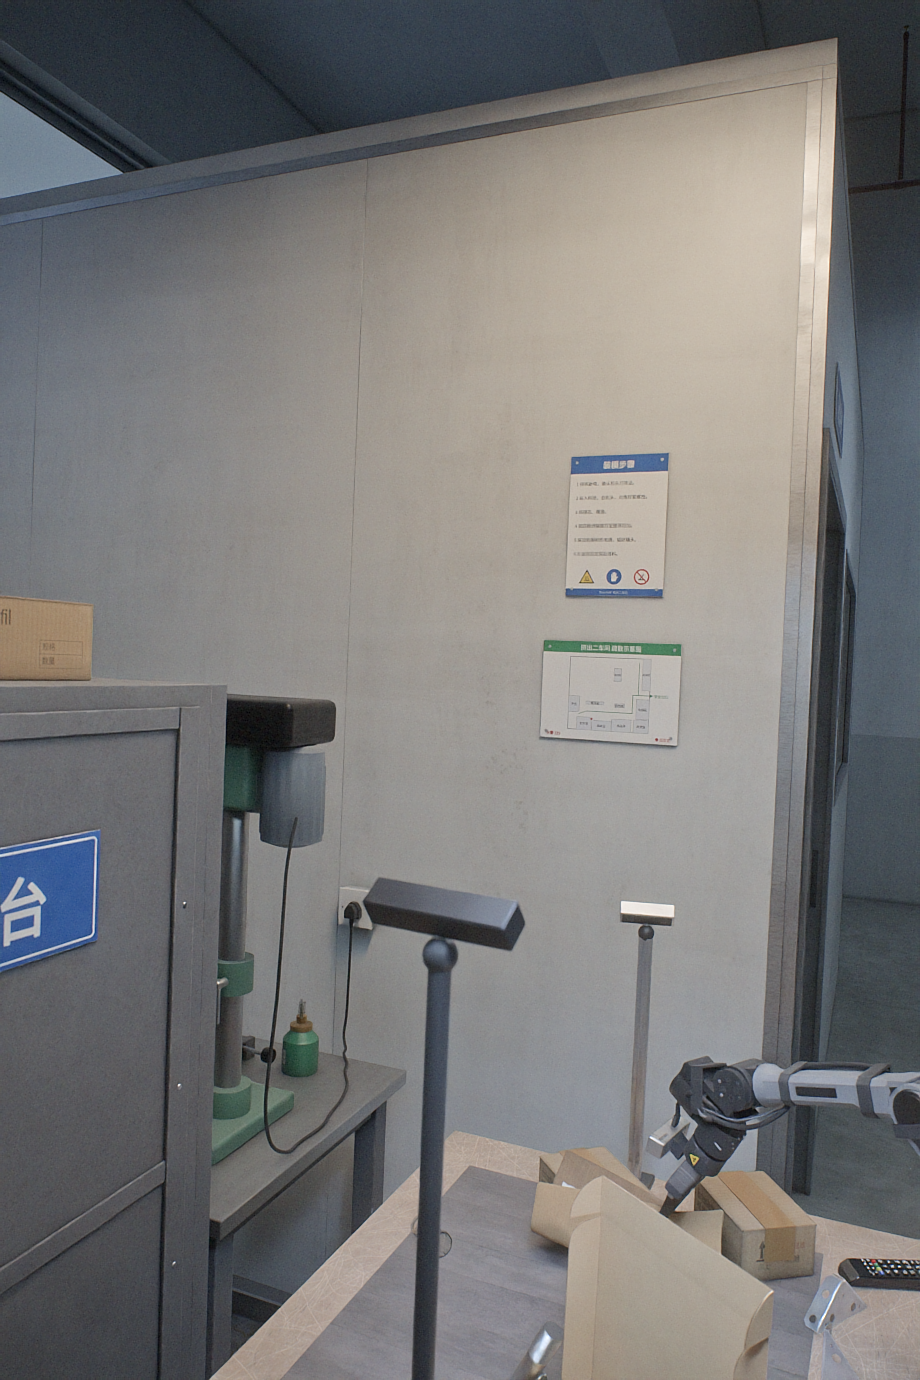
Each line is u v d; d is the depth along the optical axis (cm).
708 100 203.3
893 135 714.8
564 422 215.6
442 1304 136.3
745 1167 201.6
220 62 498.4
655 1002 208.6
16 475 277.1
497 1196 165.0
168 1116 139.7
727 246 202.1
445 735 226.9
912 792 713.0
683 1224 145.1
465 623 224.8
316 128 583.1
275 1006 168.9
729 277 202.0
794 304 197.1
